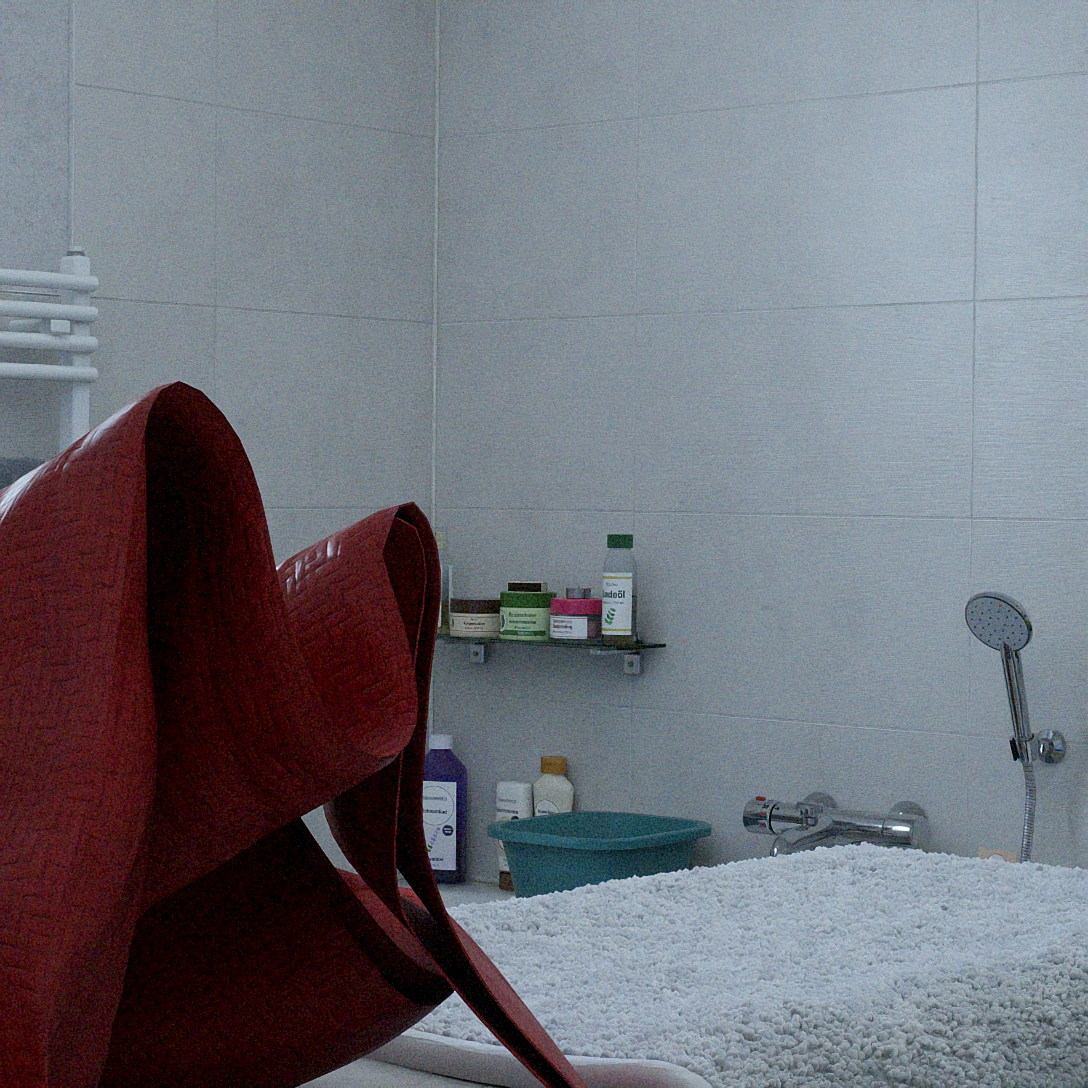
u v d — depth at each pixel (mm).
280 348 4121
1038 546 3655
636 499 4111
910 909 696
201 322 3998
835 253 3866
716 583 4013
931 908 692
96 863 360
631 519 4118
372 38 4257
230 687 389
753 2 3956
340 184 4211
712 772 4022
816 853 767
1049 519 3644
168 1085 455
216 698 391
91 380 3723
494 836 3871
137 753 371
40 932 351
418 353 4354
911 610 3789
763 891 716
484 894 4194
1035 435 3656
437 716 4388
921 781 3782
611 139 4135
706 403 4021
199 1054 452
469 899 4185
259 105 4076
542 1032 466
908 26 3781
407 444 4340
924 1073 529
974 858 765
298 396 4153
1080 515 3612
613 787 4147
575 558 4192
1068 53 3616
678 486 4058
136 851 374
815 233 3889
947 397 3746
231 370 4046
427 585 427
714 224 4007
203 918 461
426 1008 457
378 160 4273
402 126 4313
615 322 4134
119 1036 452
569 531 4199
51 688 374
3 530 391
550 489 4224
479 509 4323
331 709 414
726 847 4007
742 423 3978
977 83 3709
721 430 4004
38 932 351
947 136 3741
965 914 682
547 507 4228
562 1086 455
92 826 359
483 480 4316
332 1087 512
